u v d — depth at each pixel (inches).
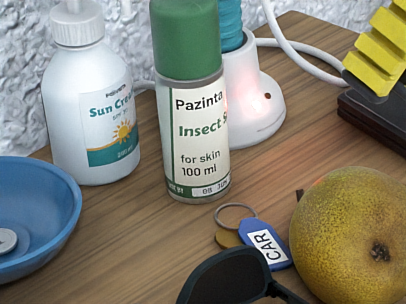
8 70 30.30
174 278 26.29
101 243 27.58
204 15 25.84
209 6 25.93
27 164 28.35
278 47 35.13
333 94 32.58
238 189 29.04
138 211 28.56
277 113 30.95
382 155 29.85
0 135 30.92
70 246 27.57
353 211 23.15
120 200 29.00
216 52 26.64
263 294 25.44
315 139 30.71
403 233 23.11
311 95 32.62
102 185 29.62
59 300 25.93
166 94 27.00
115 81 28.28
